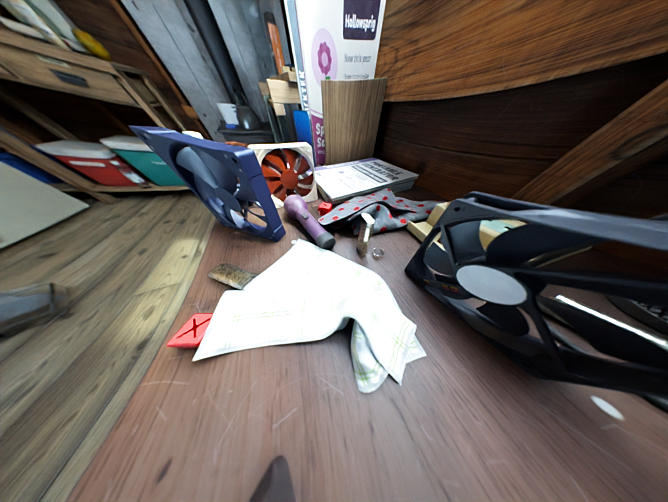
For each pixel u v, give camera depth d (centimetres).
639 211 27.3
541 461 12.0
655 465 12.8
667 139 21.9
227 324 15.5
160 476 11.6
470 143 38.1
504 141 34.0
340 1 37.2
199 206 177.7
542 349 13.6
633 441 13.2
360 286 17.1
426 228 26.7
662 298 10.2
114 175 166.4
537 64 25.2
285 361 14.3
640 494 12.1
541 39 25.0
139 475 11.8
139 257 122.8
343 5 37.6
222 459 11.6
